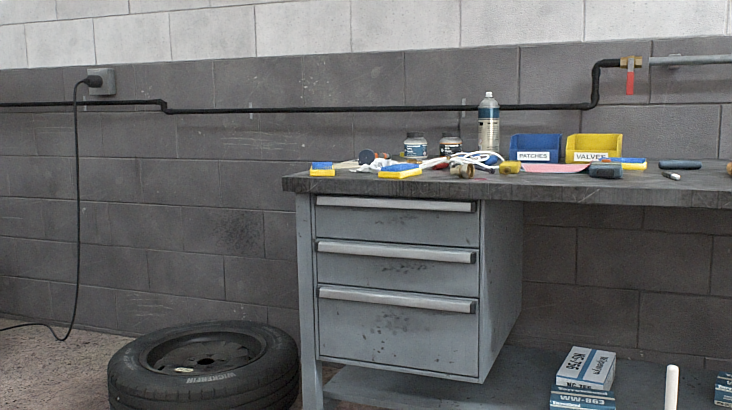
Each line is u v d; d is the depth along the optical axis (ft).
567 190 4.730
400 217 5.374
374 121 7.831
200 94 8.697
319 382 6.010
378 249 5.417
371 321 5.620
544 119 7.091
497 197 4.929
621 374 6.554
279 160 8.409
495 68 7.204
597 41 6.785
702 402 5.929
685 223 6.724
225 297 9.056
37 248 10.267
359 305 5.640
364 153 6.210
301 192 5.694
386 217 5.420
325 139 8.112
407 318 5.488
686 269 6.787
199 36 8.564
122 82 9.152
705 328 6.803
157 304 9.533
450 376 5.423
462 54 7.316
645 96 6.682
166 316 9.504
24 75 9.821
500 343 6.012
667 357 6.989
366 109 7.599
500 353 7.148
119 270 9.701
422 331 5.455
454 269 5.268
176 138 8.960
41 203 10.100
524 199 4.855
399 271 5.450
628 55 6.684
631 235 6.941
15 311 10.673
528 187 4.831
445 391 6.247
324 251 5.603
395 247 5.393
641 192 4.545
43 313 10.437
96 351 9.292
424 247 5.336
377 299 5.486
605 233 7.038
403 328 5.516
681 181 4.807
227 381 6.688
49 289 10.313
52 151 9.845
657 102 6.650
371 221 5.477
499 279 5.828
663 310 6.932
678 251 6.790
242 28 8.307
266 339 7.843
